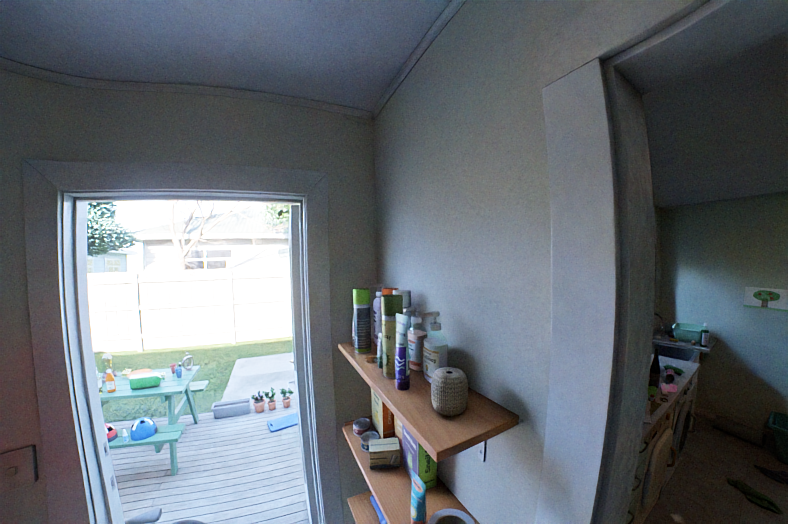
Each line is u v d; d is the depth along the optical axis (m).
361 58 0.789
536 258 0.448
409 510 0.625
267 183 0.937
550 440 0.401
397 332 0.627
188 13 0.526
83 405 0.687
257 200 0.979
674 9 0.220
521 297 0.480
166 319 5.678
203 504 1.759
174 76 0.736
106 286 5.032
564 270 0.383
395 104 0.938
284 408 3.407
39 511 0.618
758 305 2.033
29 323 0.606
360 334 0.874
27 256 0.593
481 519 0.572
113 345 5.098
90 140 0.670
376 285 0.981
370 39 0.711
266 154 0.948
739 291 2.161
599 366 0.334
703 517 1.398
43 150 0.612
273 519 1.730
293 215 1.117
